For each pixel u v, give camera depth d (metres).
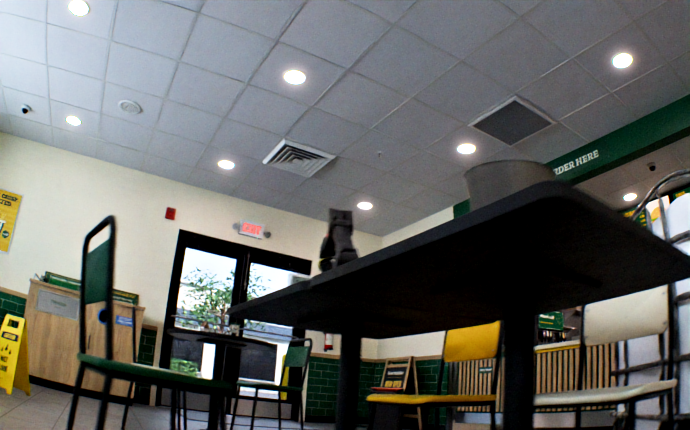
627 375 1.709
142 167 5.176
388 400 1.669
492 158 4.475
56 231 4.521
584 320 1.453
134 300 4.801
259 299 1.464
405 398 1.596
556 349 3.803
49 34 2.926
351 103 3.816
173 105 3.942
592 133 3.827
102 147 4.735
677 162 4.047
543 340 6.280
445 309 1.332
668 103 3.188
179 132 4.394
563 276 0.900
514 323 0.977
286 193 5.640
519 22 2.728
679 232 1.317
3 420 1.598
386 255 0.885
